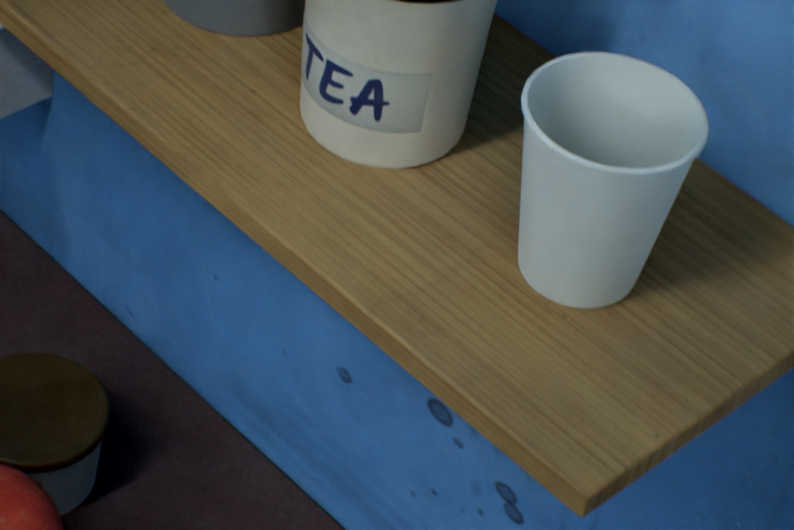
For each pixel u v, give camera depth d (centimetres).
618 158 86.2
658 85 83.6
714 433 100.3
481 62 96.2
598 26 94.6
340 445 126.6
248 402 132.9
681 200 90.7
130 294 138.7
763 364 83.8
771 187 90.6
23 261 144.1
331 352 123.0
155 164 129.1
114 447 132.7
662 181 79.5
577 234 81.6
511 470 114.3
